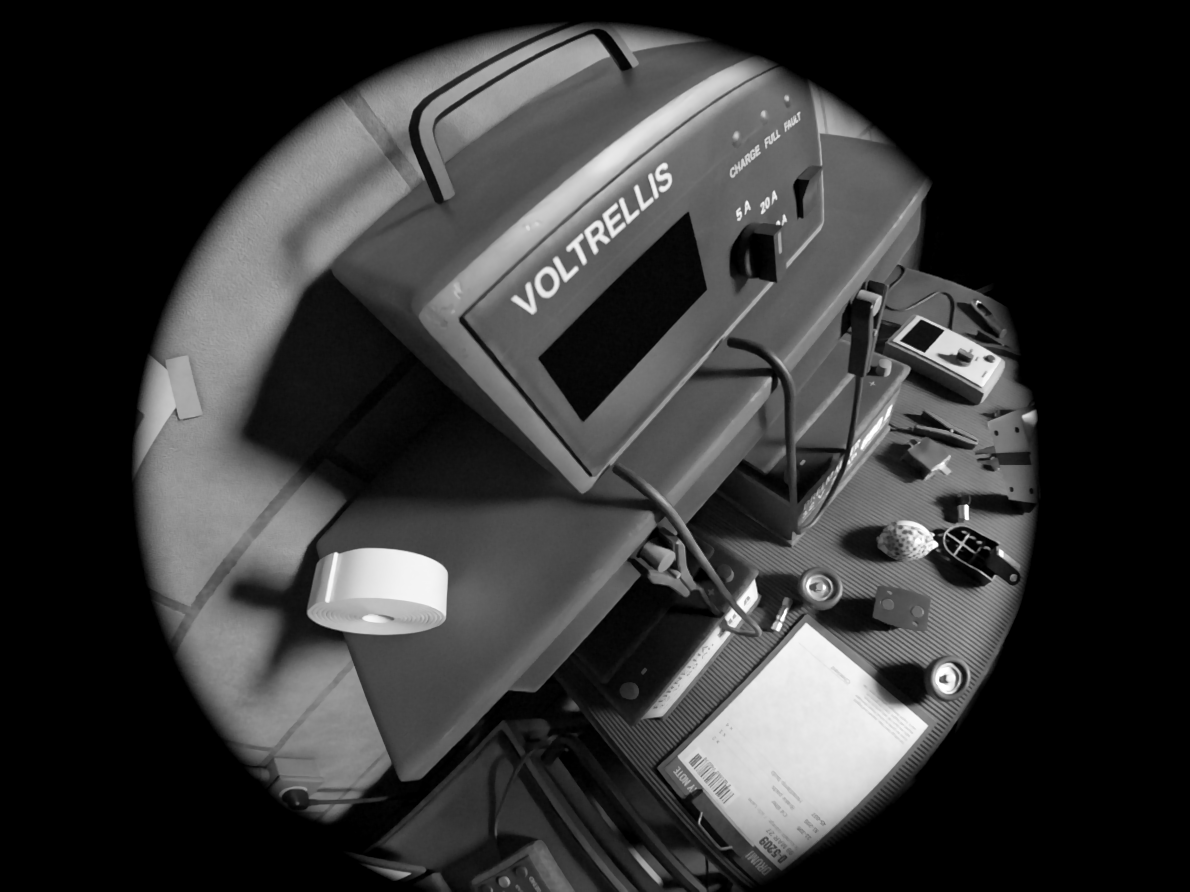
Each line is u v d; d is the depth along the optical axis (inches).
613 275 7.06
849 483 24.42
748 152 7.59
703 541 19.73
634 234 6.89
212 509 12.17
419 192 9.47
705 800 18.92
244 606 14.51
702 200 7.49
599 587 9.78
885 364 19.83
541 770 21.11
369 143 10.07
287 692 17.91
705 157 6.98
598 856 17.43
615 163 6.05
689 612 18.70
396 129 10.29
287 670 17.33
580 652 19.39
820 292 10.74
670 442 10.34
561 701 41.84
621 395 8.83
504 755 22.41
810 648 20.82
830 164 13.62
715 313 9.60
